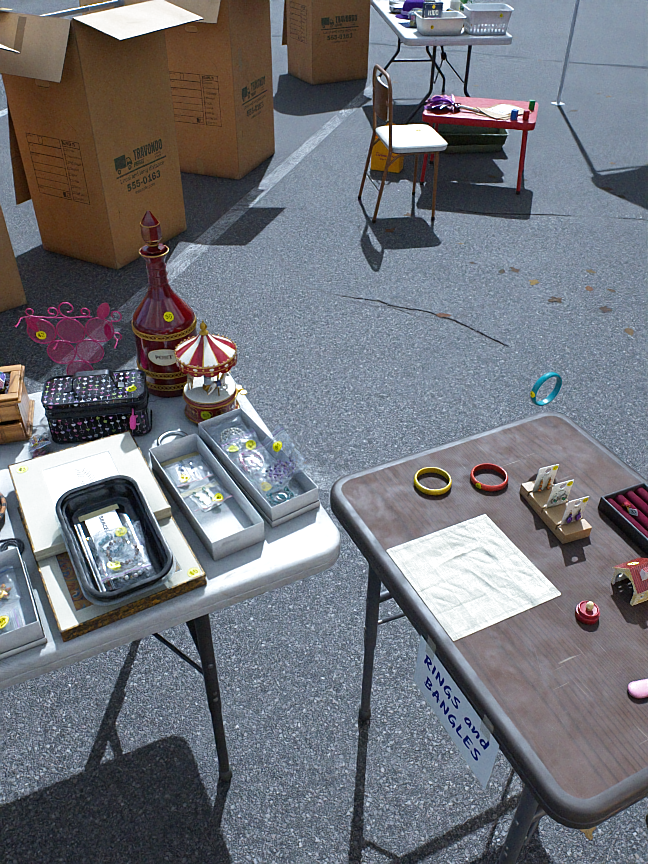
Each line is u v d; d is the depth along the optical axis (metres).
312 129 5.896
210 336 1.564
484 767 1.166
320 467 2.673
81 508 1.347
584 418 2.914
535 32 9.104
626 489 1.451
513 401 3.001
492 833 1.681
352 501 1.462
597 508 1.451
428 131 4.381
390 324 3.482
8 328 3.431
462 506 1.453
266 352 3.281
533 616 1.245
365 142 5.643
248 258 4.033
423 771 1.794
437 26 5.090
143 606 1.245
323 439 2.800
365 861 1.633
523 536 1.390
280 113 6.247
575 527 1.376
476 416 2.920
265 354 3.268
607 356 3.273
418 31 5.238
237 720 1.895
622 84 7.098
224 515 1.419
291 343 3.342
